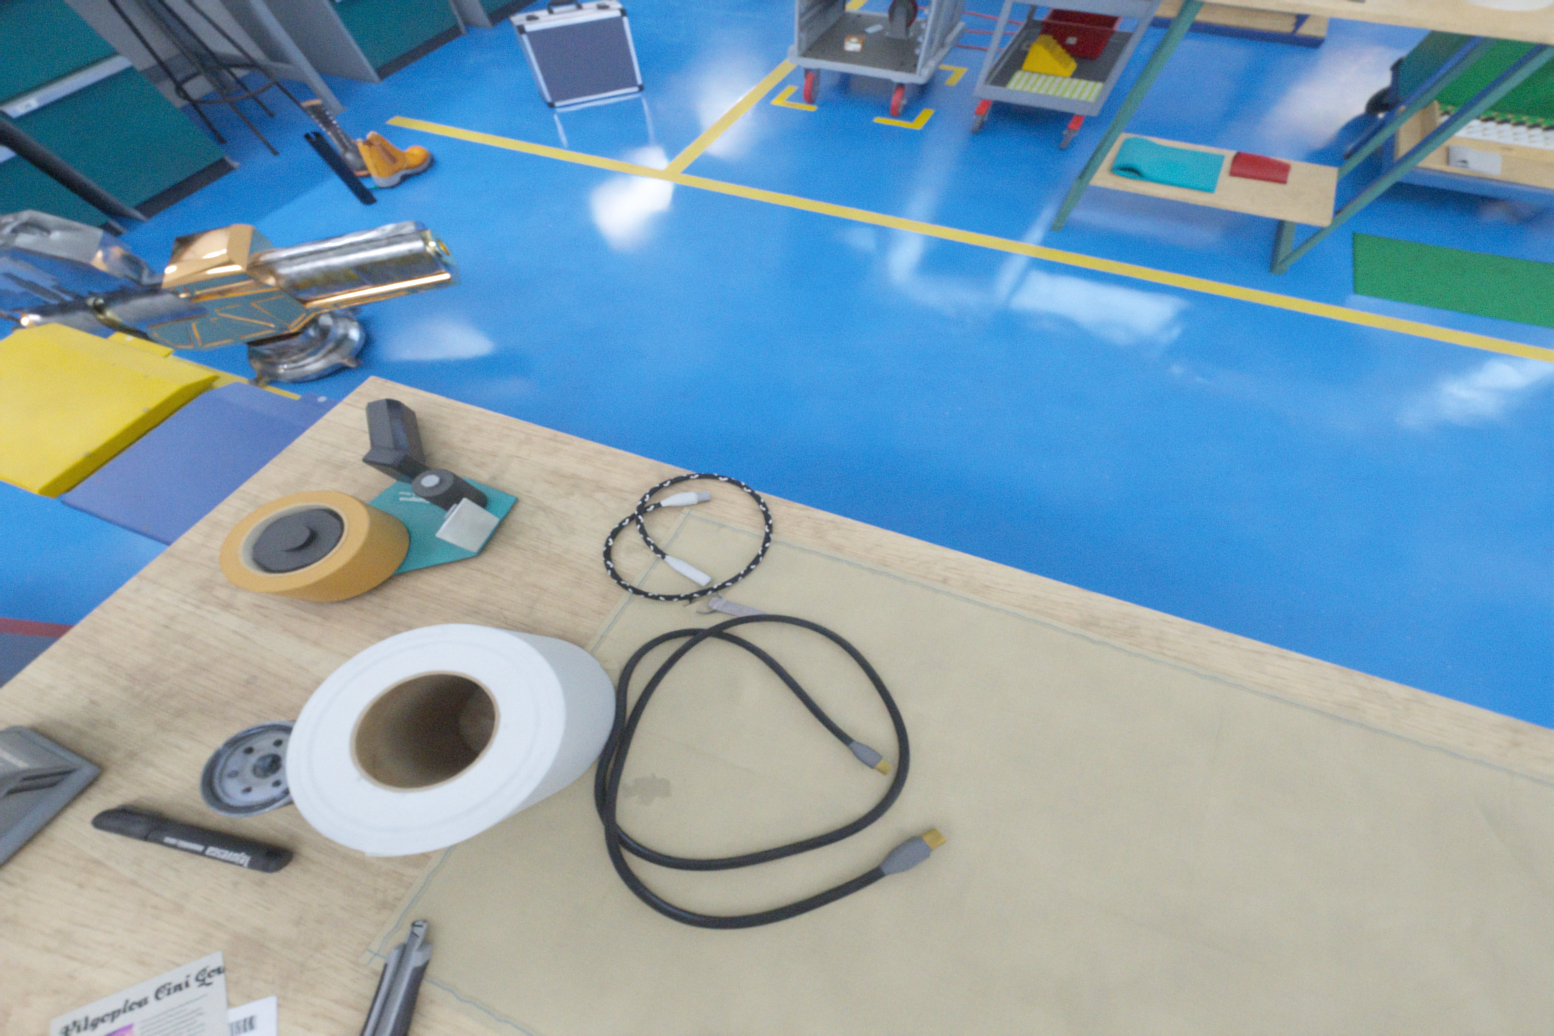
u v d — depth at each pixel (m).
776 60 2.616
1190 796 0.368
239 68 2.362
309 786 0.285
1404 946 0.329
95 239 1.287
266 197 2.132
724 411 1.609
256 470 0.808
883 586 0.441
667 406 1.620
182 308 1.418
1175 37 1.392
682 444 1.554
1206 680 0.403
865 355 1.709
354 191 2.041
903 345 1.728
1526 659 1.248
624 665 0.412
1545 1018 0.313
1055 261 1.911
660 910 0.334
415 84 2.539
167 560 0.459
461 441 0.514
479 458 0.505
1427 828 0.358
